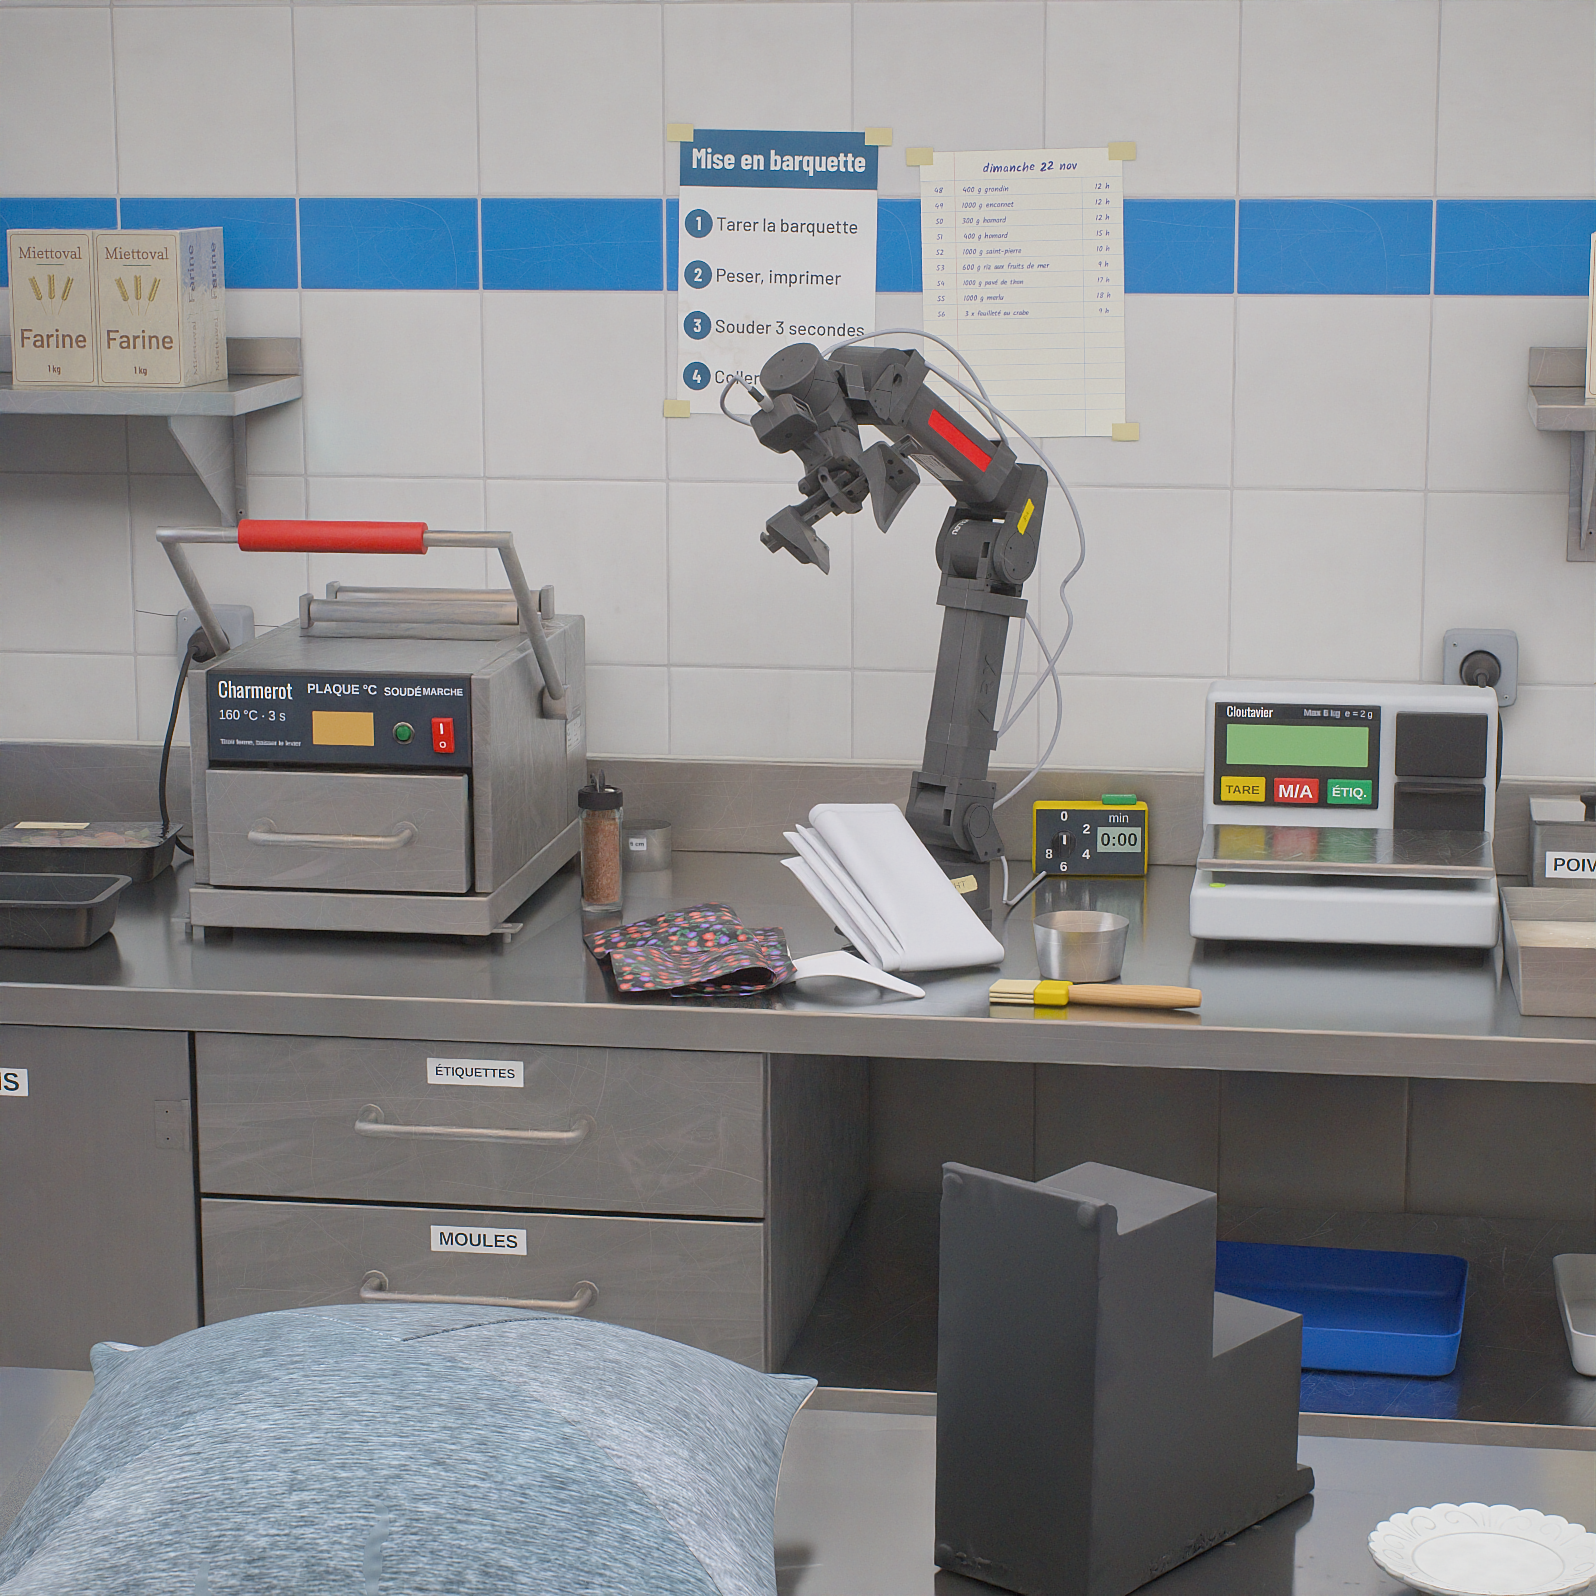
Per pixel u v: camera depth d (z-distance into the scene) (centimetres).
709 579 395.8
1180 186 380.3
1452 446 380.8
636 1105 336.2
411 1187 341.2
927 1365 347.5
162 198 397.6
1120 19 378.1
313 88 392.8
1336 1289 367.7
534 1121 338.1
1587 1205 393.3
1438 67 374.0
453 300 394.6
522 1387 193.4
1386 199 377.3
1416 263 378.0
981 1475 202.1
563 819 385.6
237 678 355.9
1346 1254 367.5
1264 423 383.4
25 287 383.2
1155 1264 199.2
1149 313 383.2
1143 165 380.5
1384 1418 333.9
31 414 404.5
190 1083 343.1
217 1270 345.8
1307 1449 223.3
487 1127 334.6
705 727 398.9
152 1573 182.6
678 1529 185.9
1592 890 349.4
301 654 365.8
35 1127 346.0
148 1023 340.4
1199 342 382.9
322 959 350.6
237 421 400.6
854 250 386.7
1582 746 384.4
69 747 409.4
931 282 386.0
